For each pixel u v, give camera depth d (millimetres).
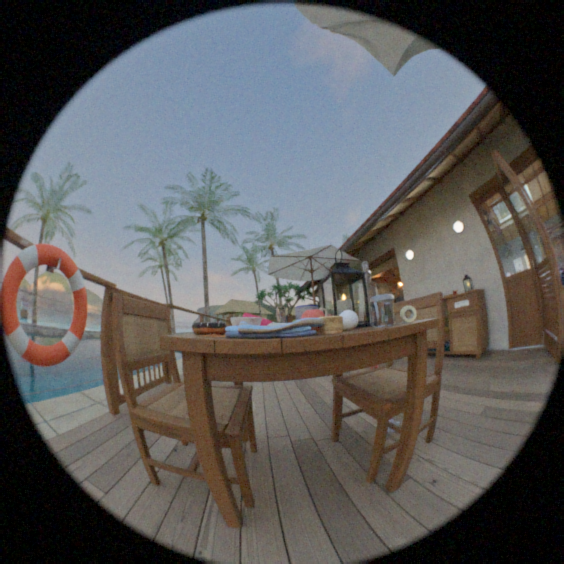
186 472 272
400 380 603
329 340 306
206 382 295
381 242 3859
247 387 740
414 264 2809
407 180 1703
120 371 344
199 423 254
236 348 279
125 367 364
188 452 522
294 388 1752
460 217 1579
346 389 667
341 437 733
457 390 745
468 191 1276
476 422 308
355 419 918
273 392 1641
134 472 213
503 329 883
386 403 430
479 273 1363
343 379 796
